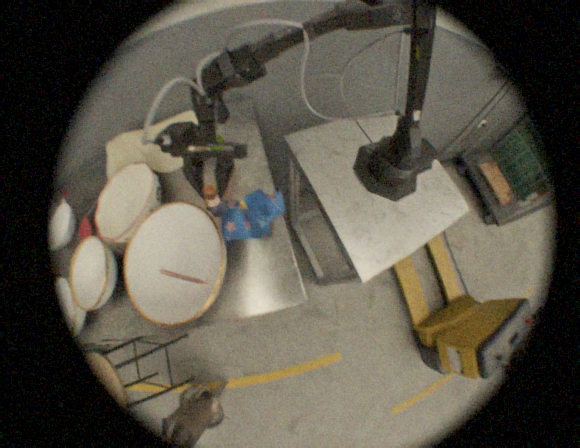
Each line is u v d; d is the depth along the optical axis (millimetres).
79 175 469
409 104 288
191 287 348
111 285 303
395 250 426
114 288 346
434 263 1255
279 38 174
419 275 1250
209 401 748
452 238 1360
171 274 330
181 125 203
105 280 283
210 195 314
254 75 241
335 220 447
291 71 547
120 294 343
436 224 454
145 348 976
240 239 408
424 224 452
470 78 647
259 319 1126
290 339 1090
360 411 908
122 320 320
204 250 376
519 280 1219
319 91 662
